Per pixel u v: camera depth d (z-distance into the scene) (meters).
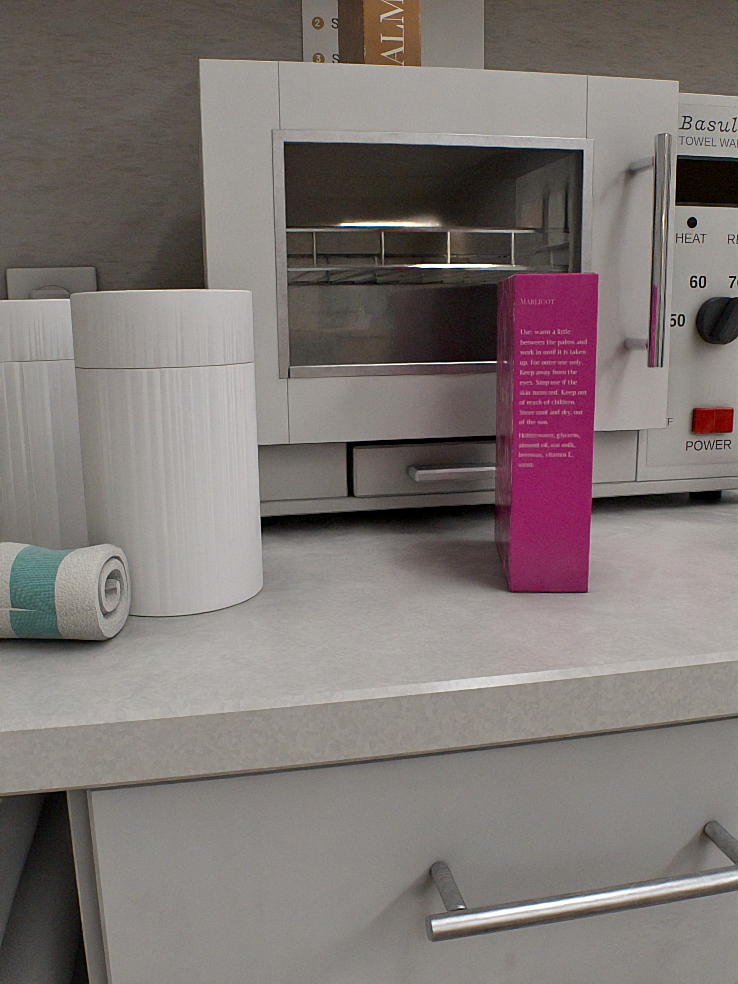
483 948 0.369
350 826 0.345
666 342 0.561
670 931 0.387
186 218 0.834
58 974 0.480
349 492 0.583
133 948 0.337
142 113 0.808
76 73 0.790
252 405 0.425
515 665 0.345
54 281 0.814
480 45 0.854
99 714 0.308
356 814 0.345
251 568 0.432
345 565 0.489
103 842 0.326
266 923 0.346
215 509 0.407
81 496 0.512
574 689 0.340
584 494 0.424
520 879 0.366
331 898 0.350
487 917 0.321
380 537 0.550
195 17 0.801
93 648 0.369
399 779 0.345
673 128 0.534
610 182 0.533
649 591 0.434
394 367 0.529
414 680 0.333
